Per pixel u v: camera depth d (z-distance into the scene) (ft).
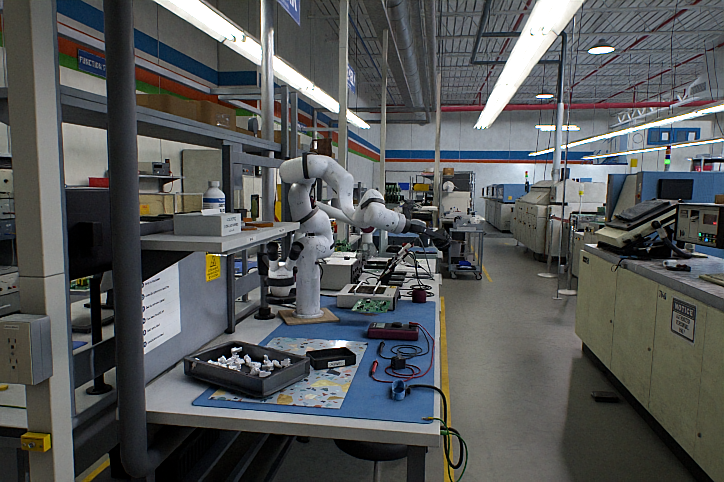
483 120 33.703
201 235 4.219
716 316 7.742
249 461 8.026
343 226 12.883
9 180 11.620
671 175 18.184
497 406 11.263
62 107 3.972
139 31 20.285
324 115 43.517
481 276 26.376
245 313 7.336
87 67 17.320
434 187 30.207
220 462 8.818
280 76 21.120
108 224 4.549
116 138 3.534
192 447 6.741
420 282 9.127
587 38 47.399
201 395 4.281
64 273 3.725
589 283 14.141
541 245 33.051
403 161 87.803
